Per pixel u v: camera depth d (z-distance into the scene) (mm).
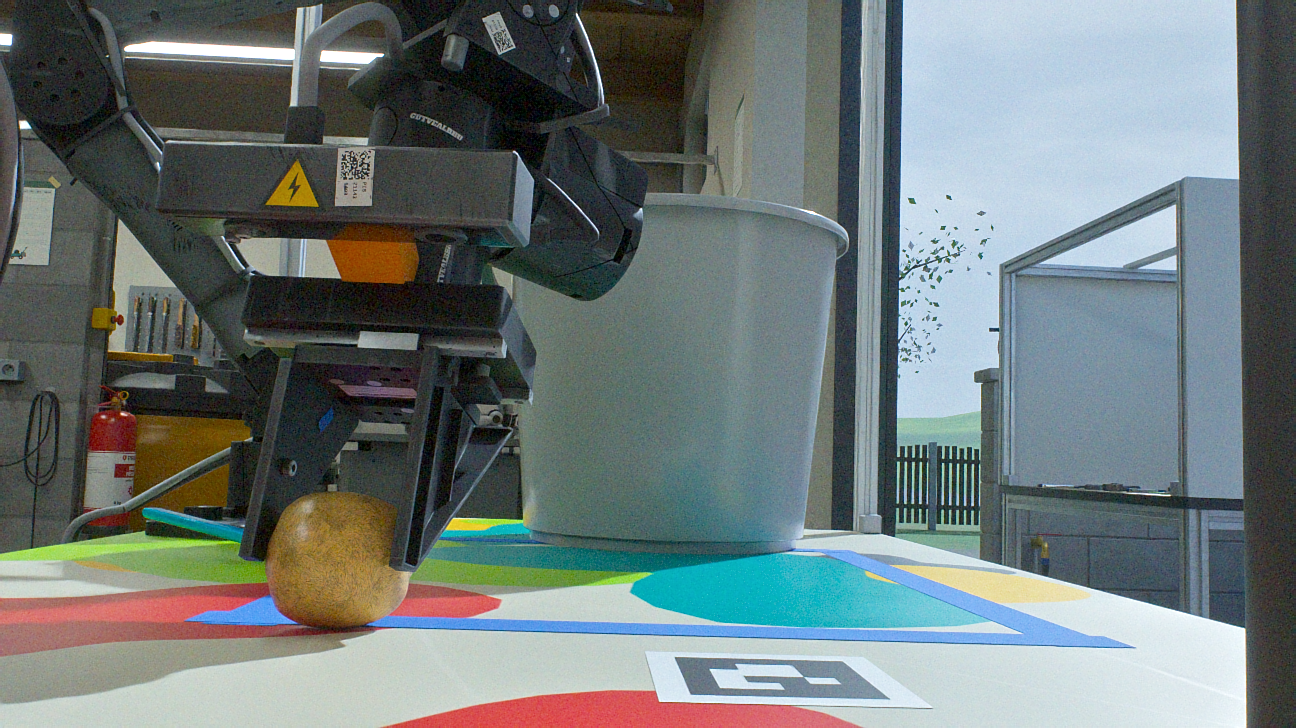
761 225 739
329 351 391
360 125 6211
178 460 4283
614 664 325
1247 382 181
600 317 735
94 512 785
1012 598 535
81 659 303
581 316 742
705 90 5221
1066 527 4295
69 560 551
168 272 770
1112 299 3693
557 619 412
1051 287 3683
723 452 732
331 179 354
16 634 338
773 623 421
